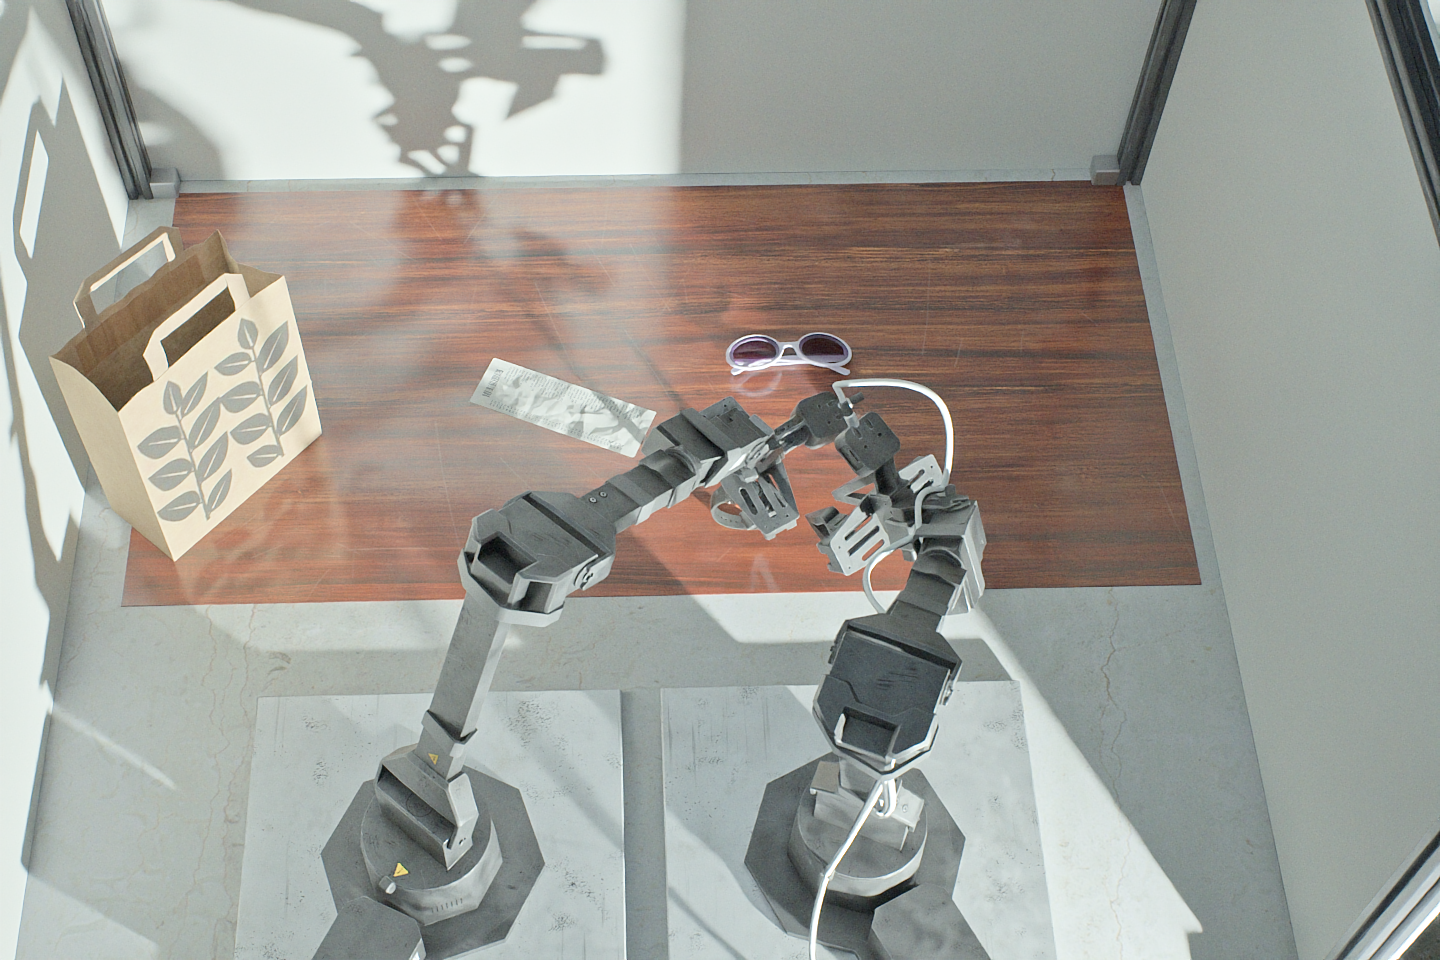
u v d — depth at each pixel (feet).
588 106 7.867
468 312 7.807
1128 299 7.892
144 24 7.433
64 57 7.177
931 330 7.795
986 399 7.622
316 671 6.965
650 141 8.045
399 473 7.402
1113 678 6.997
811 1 7.444
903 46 7.651
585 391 7.612
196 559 7.192
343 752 6.756
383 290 7.859
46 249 6.904
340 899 6.446
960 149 8.142
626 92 7.810
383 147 8.025
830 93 7.850
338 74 7.679
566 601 7.129
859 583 7.181
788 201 8.135
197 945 6.431
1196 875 6.611
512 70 7.691
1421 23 5.302
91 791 6.711
